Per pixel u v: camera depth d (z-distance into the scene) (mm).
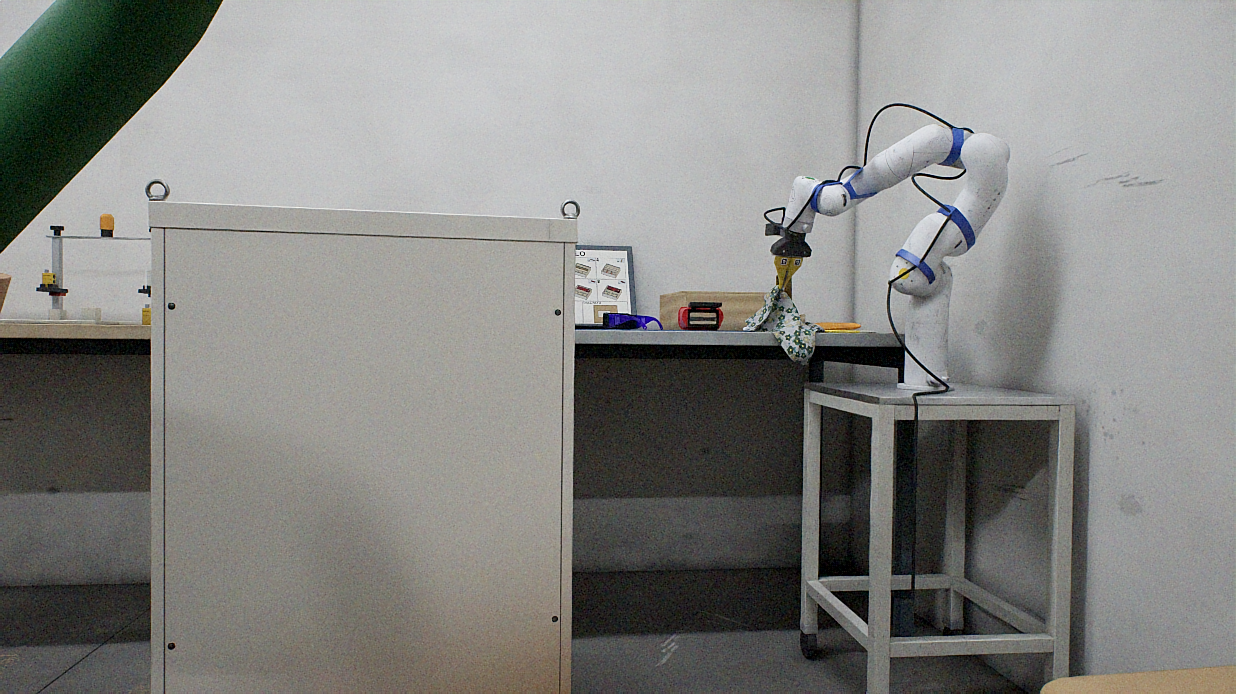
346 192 2721
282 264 1170
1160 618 1531
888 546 1680
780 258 2113
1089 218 1732
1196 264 1457
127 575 2664
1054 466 1730
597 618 2390
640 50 2830
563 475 1272
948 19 2310
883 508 1678
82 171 2621
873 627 1687
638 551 2868
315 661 1193
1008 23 2025
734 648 2175
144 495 2665
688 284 2869
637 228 2843
